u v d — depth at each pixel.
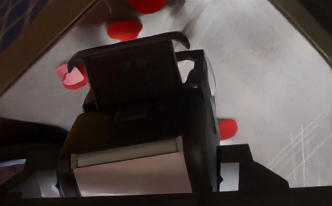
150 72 0.284
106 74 0.288
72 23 0.372
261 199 0.220
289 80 0.397
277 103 0.409
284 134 0.427
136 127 0.264
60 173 0.257
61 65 0.387
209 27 0.371
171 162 0.247
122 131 0.264
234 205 0.218
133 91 0.290
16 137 0.429
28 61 0.395
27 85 0.400
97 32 0.374
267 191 0.225
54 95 0.405
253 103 0.409
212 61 0.388
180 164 0.247
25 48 0.418
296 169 0.450
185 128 0.251
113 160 0.252
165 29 0.373
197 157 0.243
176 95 0.288
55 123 0.421
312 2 0.594
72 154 0.259
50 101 0.409
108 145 0.258
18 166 0.406
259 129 0.424
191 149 0.243
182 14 0.366
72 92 0.404
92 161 0.254
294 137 0.429
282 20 0.367
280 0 0.376
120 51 0.282
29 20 0.596
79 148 0.260
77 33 0.374
